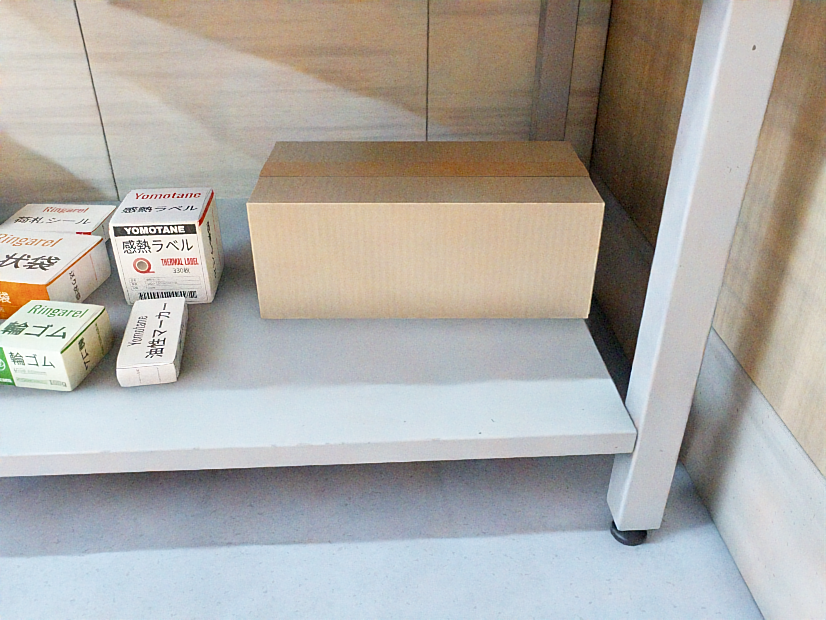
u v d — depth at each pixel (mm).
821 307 651
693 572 820
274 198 867
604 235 1263
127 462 736
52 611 777
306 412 779
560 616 772
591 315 1284
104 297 983
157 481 940
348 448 743
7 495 919
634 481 790
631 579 812
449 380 827
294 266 900
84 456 729
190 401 795
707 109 580
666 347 699
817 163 650
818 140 648
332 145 1028
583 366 850
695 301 673
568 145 1029
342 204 856
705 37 578
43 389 812
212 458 740
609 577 815
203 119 1249
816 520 667
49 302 867
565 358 864
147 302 919
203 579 812
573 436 751
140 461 736
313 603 786
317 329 917
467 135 1290
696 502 910
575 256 894
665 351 701
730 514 833
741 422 801
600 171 1275
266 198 867
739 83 569
